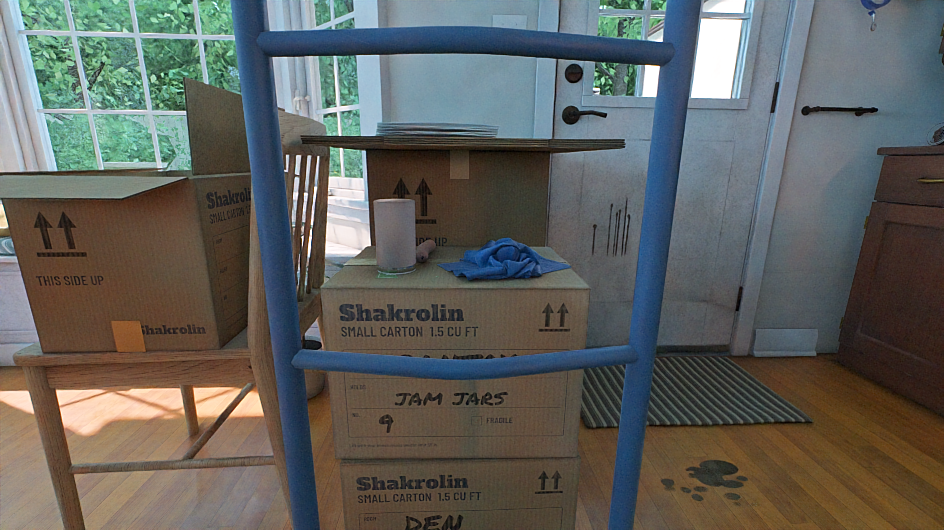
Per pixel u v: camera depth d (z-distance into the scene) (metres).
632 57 0.312
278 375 0.365
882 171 1.508
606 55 0.307
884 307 1.503
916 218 1.397
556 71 1.451
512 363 0.353
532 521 0.726
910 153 1.403
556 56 0.303
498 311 0.626
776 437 1.224
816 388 1.495
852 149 1.566
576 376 0.657
